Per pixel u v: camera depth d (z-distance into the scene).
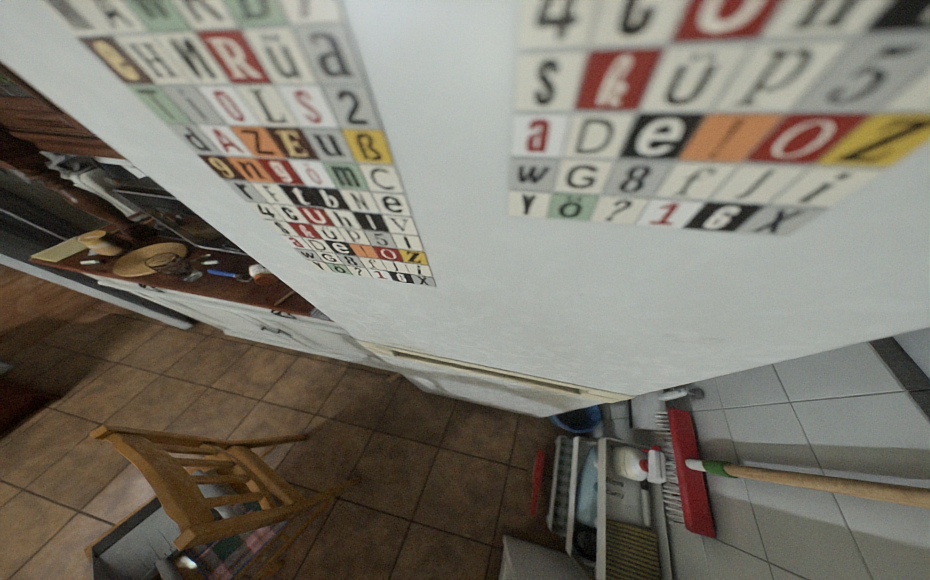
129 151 0.192
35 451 1.237
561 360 0.402
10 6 0.120
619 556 0.627
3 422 1.281
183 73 0.130
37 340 1.656
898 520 0.315
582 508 0.828
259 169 0.177
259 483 0.732
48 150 0.707
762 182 0.116
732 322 0.216
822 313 0.183
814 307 0.180
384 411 1.349
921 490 0.280
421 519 1.062
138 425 1.311
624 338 0.287
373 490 1.127
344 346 1.219
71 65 0.140
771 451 0.471
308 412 1.349
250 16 0.103
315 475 1.165
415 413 1.341
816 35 0.077
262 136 0.153
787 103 0.092
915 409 0.328
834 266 0.147
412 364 0.714
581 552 0.786
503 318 0.310
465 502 1.098
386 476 1.161
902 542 0.308
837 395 0.405
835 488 0.344
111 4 0.110
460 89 0.110
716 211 0.133
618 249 0.172
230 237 0.278
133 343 1.636
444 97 0.115
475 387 0.832
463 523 1.053
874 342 0.379
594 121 0.109
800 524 0.402
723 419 0.582
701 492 0.555
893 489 0.297
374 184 0.167
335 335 1.048
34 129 0.651
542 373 0.496
